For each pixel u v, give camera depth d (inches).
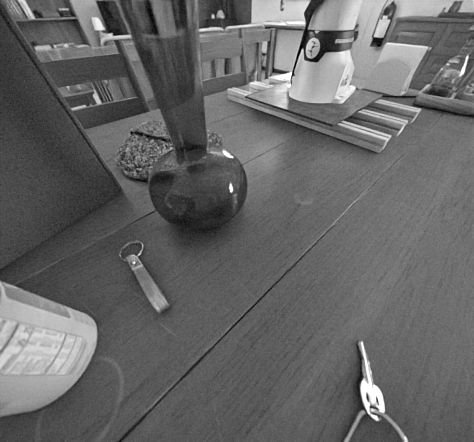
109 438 5.60
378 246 9.88
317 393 6.19
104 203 12.32
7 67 7.18
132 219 11.36
